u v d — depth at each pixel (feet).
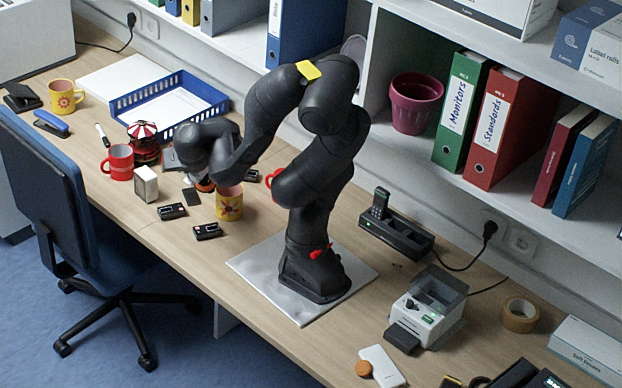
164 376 9.990
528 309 7.800
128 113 9.791
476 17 6.351
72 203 8.055
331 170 6.907
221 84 10.142
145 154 8.954
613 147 6.893
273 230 8.469
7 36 9.706
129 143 9.103
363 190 9.089
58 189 8.036
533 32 6.266
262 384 10.019
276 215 8.651
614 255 6.260
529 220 6.505
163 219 8.411
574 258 7.455
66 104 9.616
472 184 6.788
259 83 6.600
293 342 7.358
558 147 6.273
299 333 7.444
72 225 8.251
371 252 8.338
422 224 8.716
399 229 8.504
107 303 10.302
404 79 7.287
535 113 6.696
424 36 7.424
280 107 6.548
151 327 10.557
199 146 7.163
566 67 5.958
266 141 6.812
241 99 9.911
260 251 8.168
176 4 8.435
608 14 5.926
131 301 10.429
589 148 6.098
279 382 10.062
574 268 7.503
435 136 7.272
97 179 8.859
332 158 6.776
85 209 8.152
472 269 8.269
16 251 11.393
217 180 7.175
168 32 10.151
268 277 7.903
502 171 6.778
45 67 10.342
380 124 7.345
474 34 6.227
